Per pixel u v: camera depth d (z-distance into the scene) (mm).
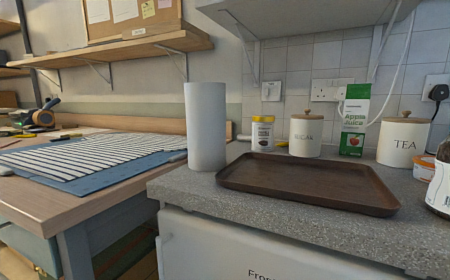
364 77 744
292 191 410
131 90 1288
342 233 300
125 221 577
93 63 1358
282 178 477
